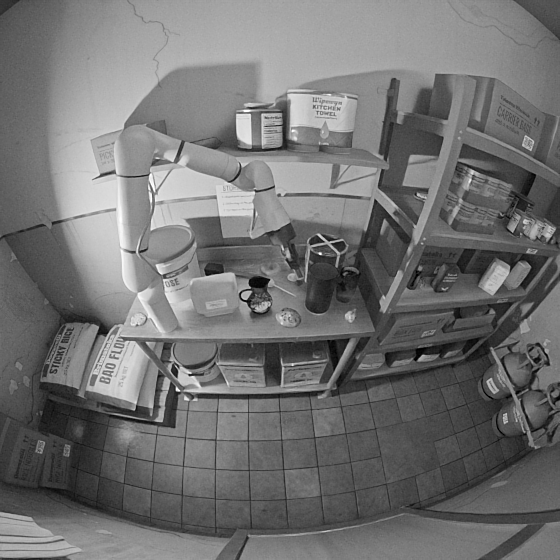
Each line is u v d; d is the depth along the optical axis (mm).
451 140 430
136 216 492
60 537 200
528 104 315
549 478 354
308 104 572
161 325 822
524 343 1248
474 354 1689
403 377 1596
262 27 463
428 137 772
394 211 800
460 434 1197
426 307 932
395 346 1183
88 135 661
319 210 1053
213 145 717
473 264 1015
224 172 530
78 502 711
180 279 896
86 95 529
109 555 290
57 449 882
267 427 1355
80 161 735
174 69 549
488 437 1125
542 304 1097
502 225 784
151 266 633
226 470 1127
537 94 455
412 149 822
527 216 646
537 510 220
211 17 410
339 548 516
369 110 711
